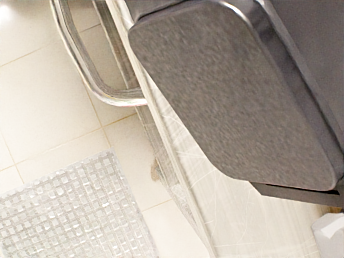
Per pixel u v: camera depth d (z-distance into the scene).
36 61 1.060
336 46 0.072
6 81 1.055
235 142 0.090
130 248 1.137
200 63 0.080
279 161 0.084
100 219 1.119
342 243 0.080
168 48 0.084
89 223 1.116
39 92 1.069
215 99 0.085
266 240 0.261
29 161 1.082
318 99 0.071
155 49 0.087
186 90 0.089
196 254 1.167
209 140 0.096
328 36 0.072
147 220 1.139
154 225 1.143
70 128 1.089
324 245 0.086
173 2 0.080
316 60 0.070
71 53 0.330
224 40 0.072
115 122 1.103
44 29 1.055
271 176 0.089
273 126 0.078
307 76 0.070
